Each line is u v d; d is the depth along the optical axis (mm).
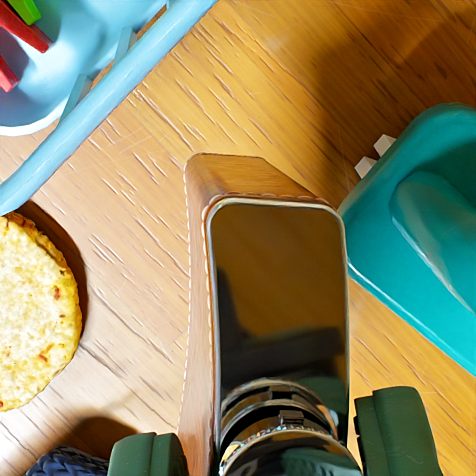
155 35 261
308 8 341
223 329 181
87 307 368
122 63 264
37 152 271
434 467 168
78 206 358
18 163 355
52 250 353
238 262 180
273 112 349
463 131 310
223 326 181
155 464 184
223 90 348
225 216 178
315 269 181
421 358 371
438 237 289
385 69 345
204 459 204
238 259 180
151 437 191
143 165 355
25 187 270
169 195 357
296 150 353
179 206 358
